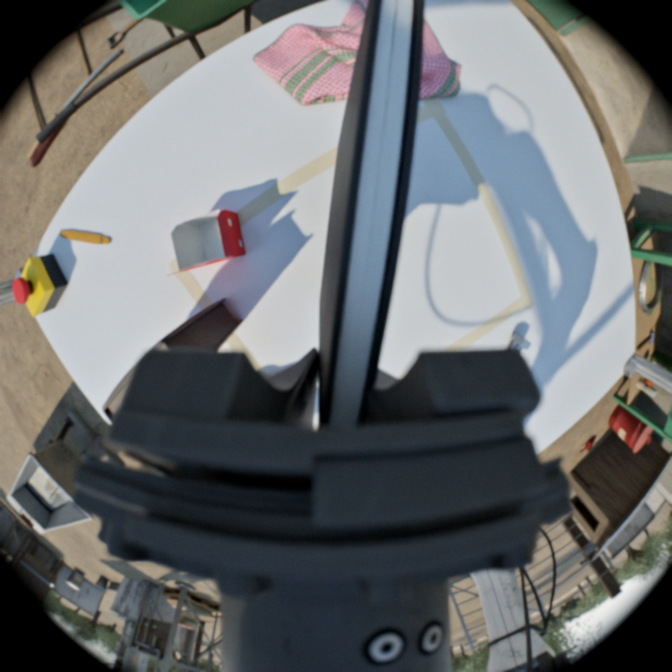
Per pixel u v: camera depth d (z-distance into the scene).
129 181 0.248
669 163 0.520
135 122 0.219
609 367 0.405
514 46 0.198
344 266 0.065
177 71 0.675
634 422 1.276
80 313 0.297
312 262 0.306
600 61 0.581
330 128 0.254
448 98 0.242
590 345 0.378
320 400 0.096
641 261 0.902
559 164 0.269
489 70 0.221
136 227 0.270
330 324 0.079
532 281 0.329
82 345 0.314
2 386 1.083
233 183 0.268
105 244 0.271
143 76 0.648
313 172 0.271
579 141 0.253
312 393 0.121
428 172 0.277
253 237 0.291
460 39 0.203
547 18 0.506
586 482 1.519
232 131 0.245
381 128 0.056
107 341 0.316
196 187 0.264
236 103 0.232
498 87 0.231
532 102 0.236
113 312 0.303
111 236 0.269
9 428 1.231
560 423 0.436
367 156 0.059
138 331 0.315
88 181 0.236
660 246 0.895
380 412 0.063
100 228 0.262
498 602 0.171
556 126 0.247
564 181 0.279
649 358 1.164
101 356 0.322
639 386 1.192
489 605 0.176
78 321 0.300
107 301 0.297
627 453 1.379
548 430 0.438
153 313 0.309
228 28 0.617
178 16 0.274
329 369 0.074
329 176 0.274
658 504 1.197
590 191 0.282
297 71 0.212
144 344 0.322
